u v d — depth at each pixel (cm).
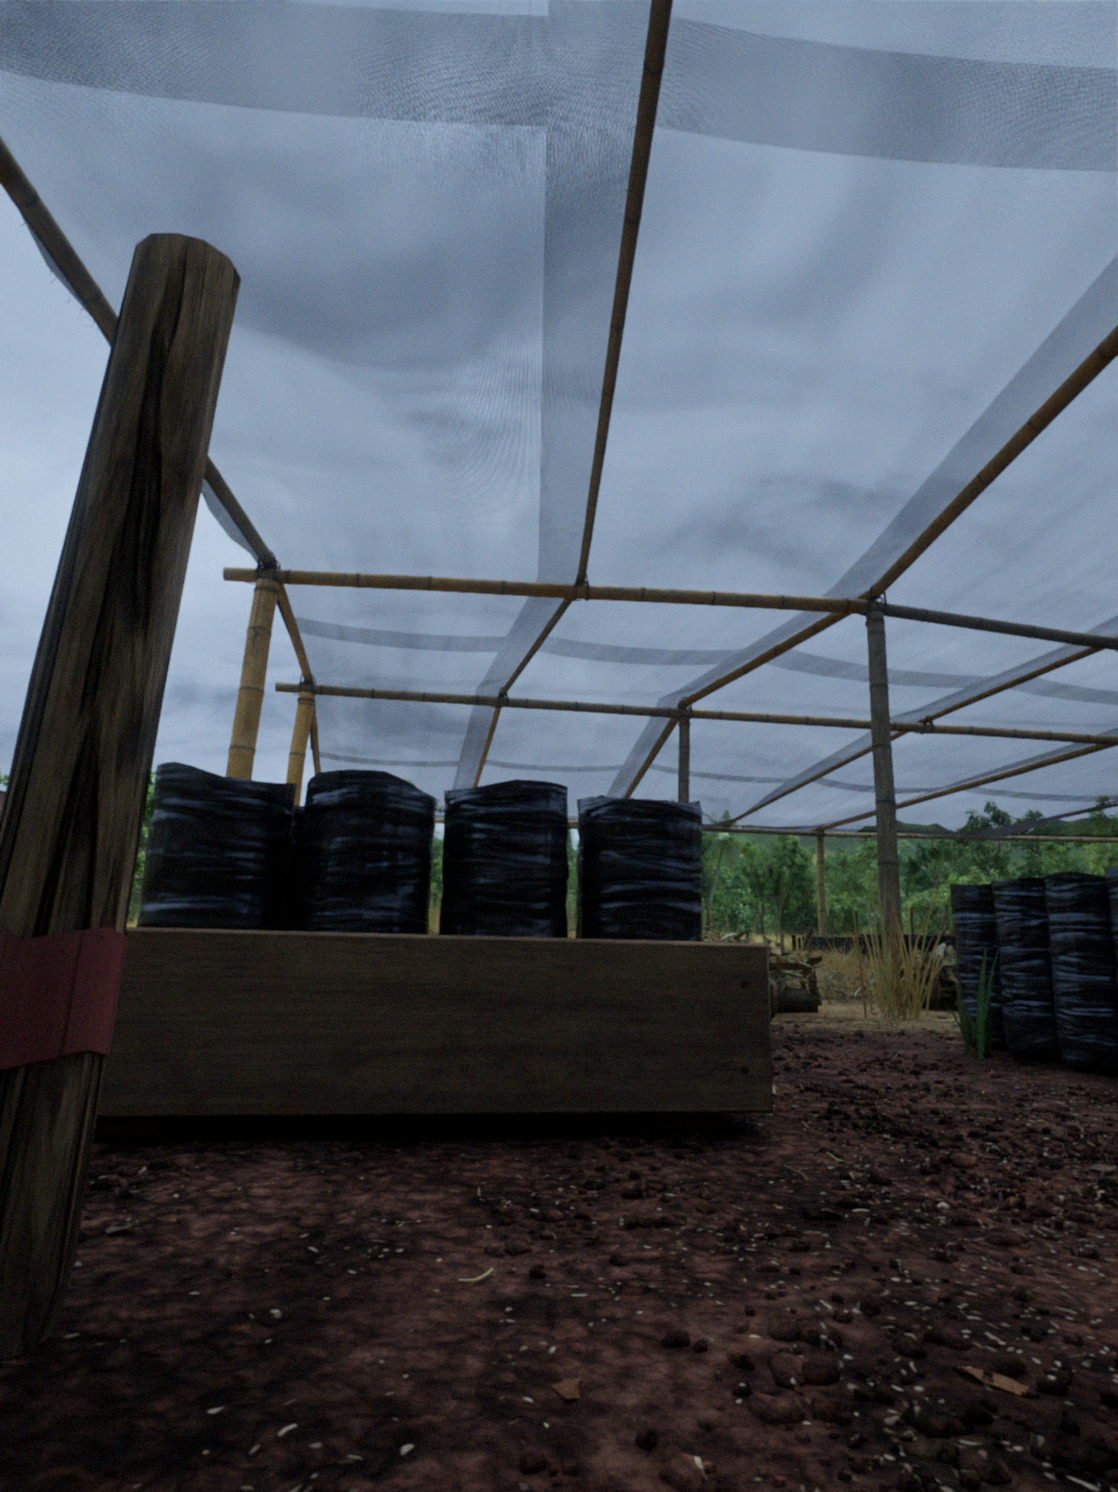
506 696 622.7
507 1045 47.6
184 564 29.2
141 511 27.8
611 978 49.4
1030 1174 41.7
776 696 626.6
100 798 25.5
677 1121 49.6
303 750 588.6
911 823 1174.0
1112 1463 18.5
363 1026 46.6
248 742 405.4
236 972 46.0
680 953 50.4
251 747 406.2
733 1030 50.0
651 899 53.3
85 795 25.2
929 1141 48.2
